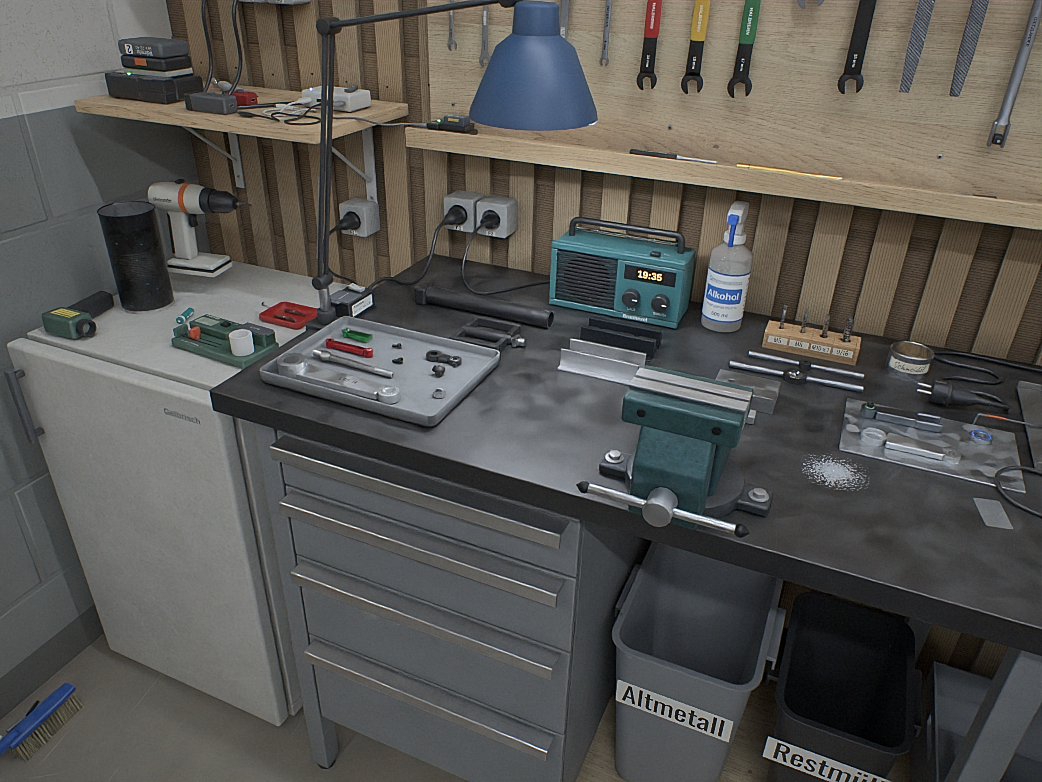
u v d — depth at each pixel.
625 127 1.343
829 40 1.161
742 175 1.210
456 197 1.530
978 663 1.574
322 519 1.189
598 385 1.183
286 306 1.593
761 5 1.177
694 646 1.589
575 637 1.148
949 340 1.336
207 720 1.717
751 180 1.208
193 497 1.410
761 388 1.137
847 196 1.161
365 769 1.625
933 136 1.162
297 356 1.183
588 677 1.314
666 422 0.823
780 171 1.221
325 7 1.535
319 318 1.323
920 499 0.954
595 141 1.376
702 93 1.268
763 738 1.515
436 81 1.448
